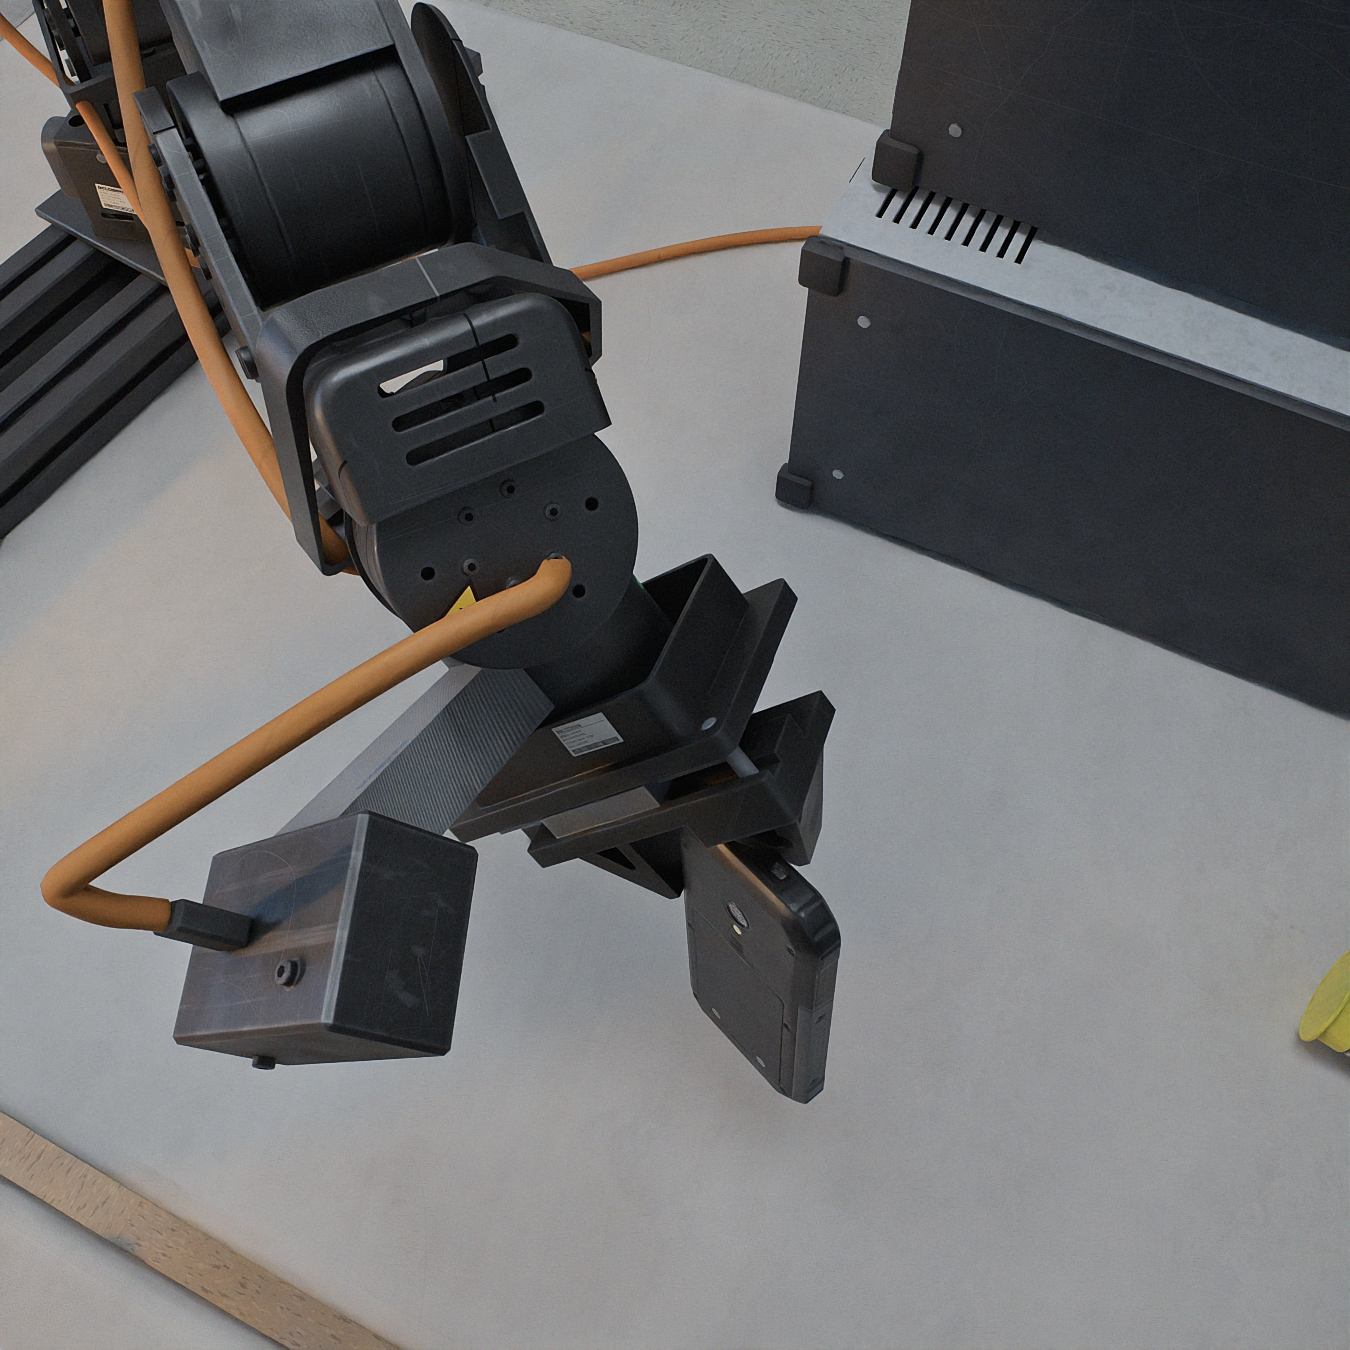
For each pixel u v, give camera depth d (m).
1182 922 0.578
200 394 0.729
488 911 0.581
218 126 0.285
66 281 0.725
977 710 0.630
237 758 0.254
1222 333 0.513
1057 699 0.633
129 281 0.765
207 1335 0.496
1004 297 0.523
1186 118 0.462
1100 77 0.465
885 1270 0.508
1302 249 0.481
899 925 0.577
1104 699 0.633
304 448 0.275
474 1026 0.555
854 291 0.547
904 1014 0.558
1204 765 0.616
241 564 0.672
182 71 0.636
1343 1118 0.535
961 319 0.532
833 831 0.600
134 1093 0.541
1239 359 0.506
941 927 0.577
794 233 0.783
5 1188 0.525
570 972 0.567
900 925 0.577
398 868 0.270
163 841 0.597
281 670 0.641
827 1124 0.535
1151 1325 0.497
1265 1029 0.554
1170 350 0.508
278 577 0.668
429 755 0.308
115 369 0.689
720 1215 0.518
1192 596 0.605
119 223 0.714
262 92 0.287
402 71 0.296
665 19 2.092
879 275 0.533
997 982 0.565
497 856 0.593
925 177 0.538
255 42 0.284
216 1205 0.519
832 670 0.641
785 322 0.756
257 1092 0.541
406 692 0.635
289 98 0.289
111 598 0.662
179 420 0.720
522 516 0.272
